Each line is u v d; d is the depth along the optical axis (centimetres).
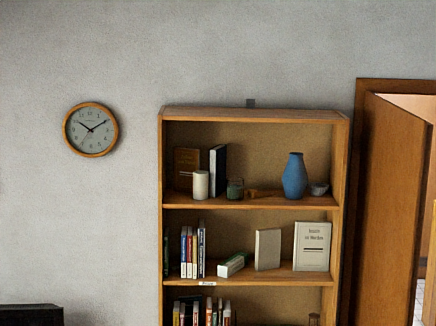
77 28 289.9
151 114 302.2
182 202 286.8
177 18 292.0
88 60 293.8
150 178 309.9
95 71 295.3
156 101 300.8
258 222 317.6
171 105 301.8
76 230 313.8
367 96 298.9
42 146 302.2
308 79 303.4
